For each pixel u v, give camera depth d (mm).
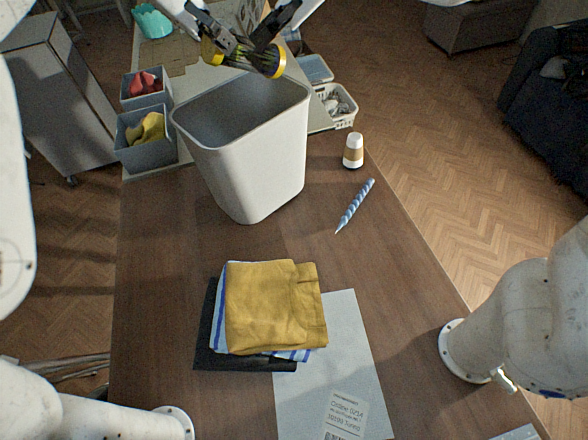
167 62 1476
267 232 845
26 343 1495
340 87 2147
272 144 696
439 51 2765
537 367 331
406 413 578
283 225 858
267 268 754
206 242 842
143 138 1013
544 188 1778
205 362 639
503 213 1702
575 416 1143
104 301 1594
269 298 720
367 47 2911
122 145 1027
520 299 396
